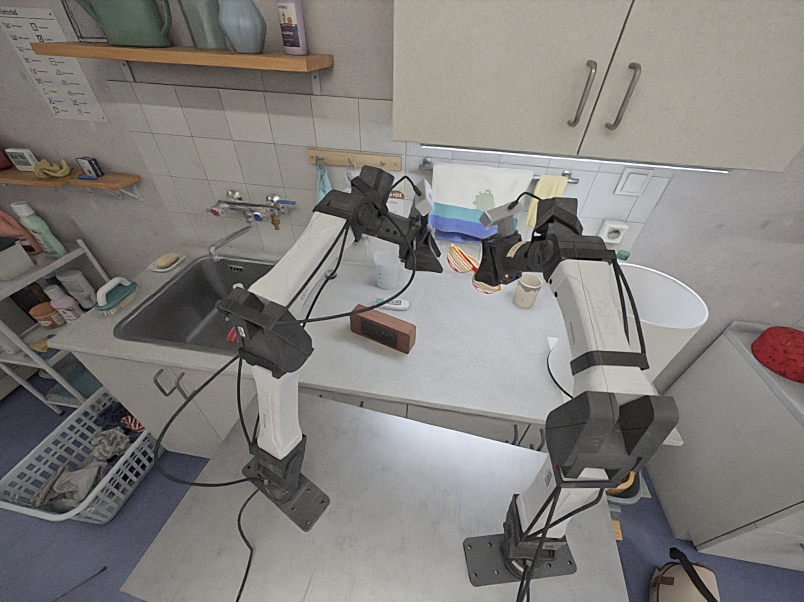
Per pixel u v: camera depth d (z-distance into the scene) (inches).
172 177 47.85
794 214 38.72
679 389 57.95
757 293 45.96
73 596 46.64
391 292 47.37
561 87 23.86
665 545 54.16
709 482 49.83
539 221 20.58
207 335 51.96
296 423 23.00
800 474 38.28
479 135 26.72
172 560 22.69
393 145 40.28
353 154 41.19
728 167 25.51
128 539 51.96
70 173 48.07
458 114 25.98
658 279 32.19
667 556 53.01
